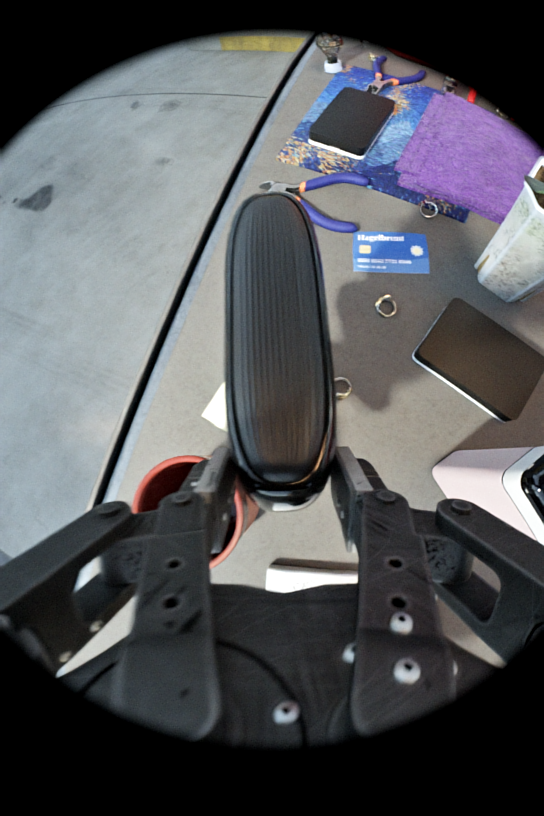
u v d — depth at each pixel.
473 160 0.340
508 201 0.327
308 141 0.388
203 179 1.450
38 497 1.218
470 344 0.298
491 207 0.328
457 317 0.305
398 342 0.324
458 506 0.076
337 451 0.119
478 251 0.335
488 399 0.286
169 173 1.484
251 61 1.635
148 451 0.329
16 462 1.261
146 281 1.363
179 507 0.082
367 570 0.053
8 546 1.189
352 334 0.331
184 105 1.593
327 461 0.100
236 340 0.111
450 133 0.352
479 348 0.296
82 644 0.063
